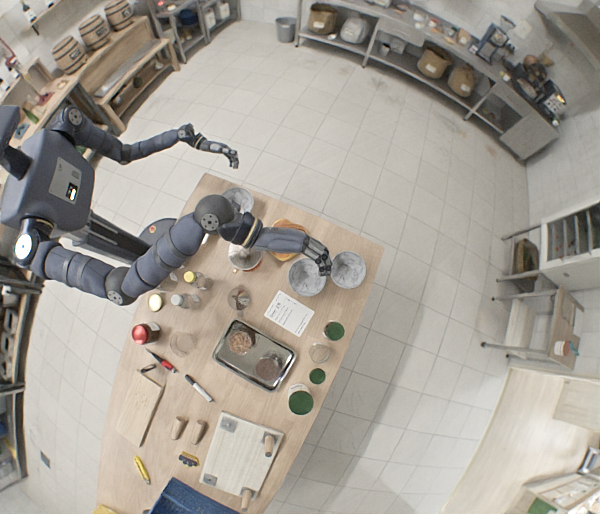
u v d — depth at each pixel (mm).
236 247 812
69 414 1337
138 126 1859
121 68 1449
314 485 1476
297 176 1878
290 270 830
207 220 385
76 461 1234
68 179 476
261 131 1929
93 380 1447
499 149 2230
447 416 1652
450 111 2233
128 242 1107
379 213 1885
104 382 1460
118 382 743
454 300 1824
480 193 2048
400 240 1864
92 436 1337
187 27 1901
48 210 412
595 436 1696
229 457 723
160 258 414
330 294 877
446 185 2009
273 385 803
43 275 381
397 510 1454
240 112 1954
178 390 769
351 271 893
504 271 1928
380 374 1677
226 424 746
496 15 1045
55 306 1501
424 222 1913
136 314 800
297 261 828
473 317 1816
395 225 1881
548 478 1535
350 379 1655
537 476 1545
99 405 1413
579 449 1637
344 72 2169
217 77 2027
